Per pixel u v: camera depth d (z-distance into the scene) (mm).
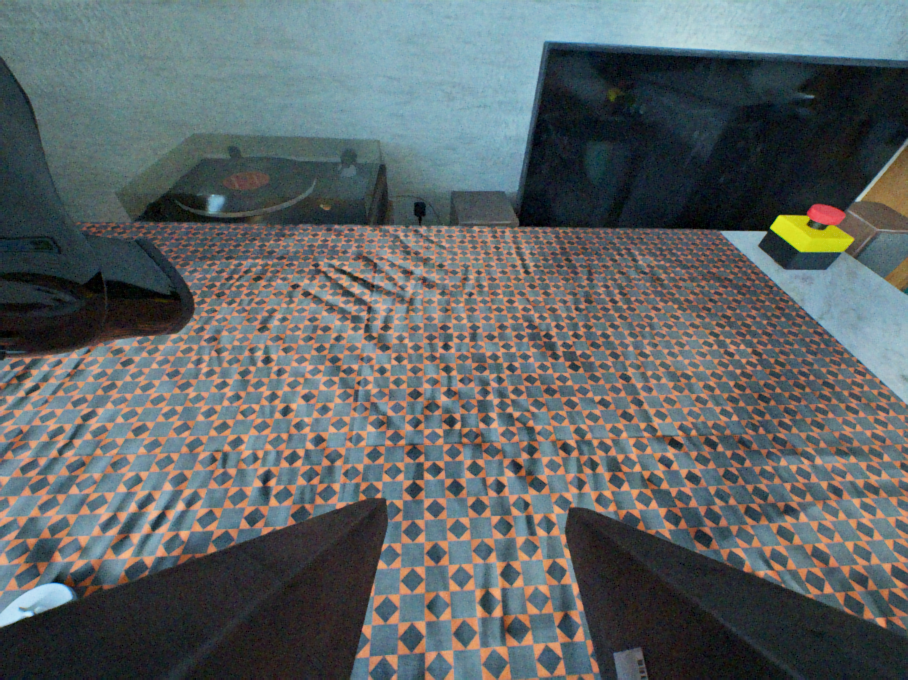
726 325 463
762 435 353
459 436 337
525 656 232
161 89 928
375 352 403
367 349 406
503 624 243
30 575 249
